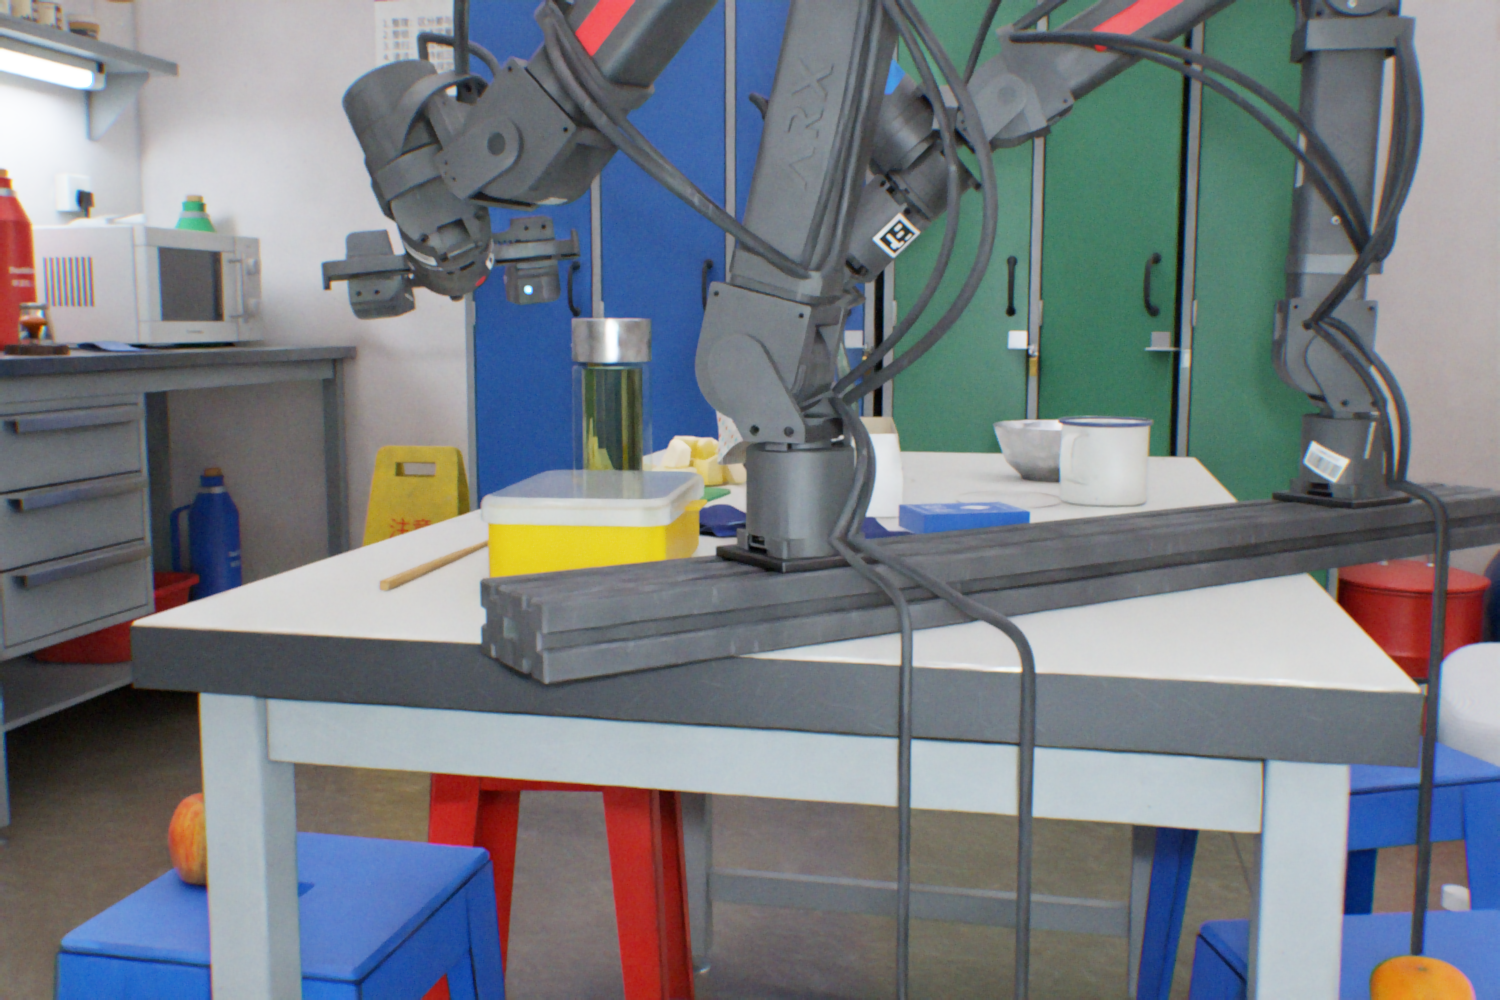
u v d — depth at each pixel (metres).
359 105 0.864
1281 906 0.739
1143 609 0.876
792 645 0.767
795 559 0.775
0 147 3.280
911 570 0.750
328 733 0.856
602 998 1.952
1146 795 0.756
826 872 2.399
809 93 0.752
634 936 1.644
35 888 2.329
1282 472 2.817
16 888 2.328
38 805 2.727
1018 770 0.769
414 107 0.850
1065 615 0.857
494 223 3.106
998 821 2.645
